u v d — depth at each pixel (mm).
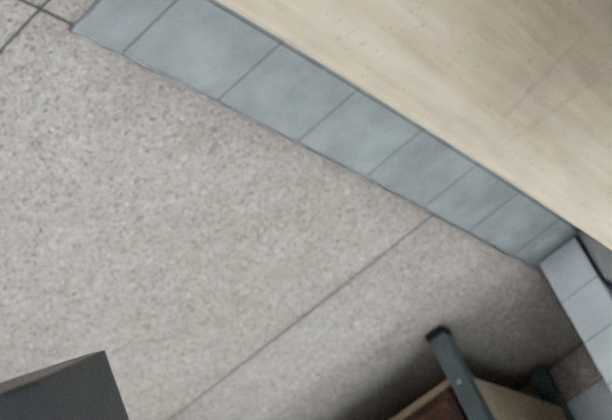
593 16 339
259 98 1749
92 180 1791
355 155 1945
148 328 2194
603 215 445
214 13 1573
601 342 2358
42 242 1878
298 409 2696
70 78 1597
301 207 2028
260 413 2648
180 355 2315
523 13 328
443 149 2012
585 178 417
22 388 88
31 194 1772
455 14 319
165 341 2252
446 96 349
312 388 2630
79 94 1628
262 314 2286
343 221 2107
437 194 2125
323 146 1896
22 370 2174
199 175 1864
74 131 1688
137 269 2025
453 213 2199
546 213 2317
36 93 1600
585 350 2949
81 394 97
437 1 312
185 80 1666
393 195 2089
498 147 381
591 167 412
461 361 2548
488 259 2404
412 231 2212
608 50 355
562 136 388
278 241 2093
